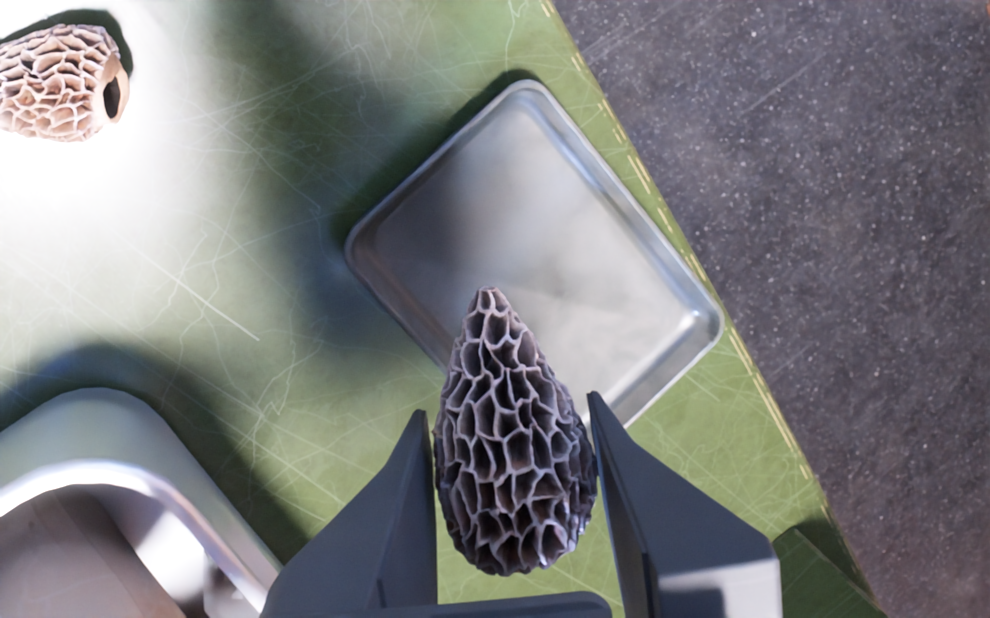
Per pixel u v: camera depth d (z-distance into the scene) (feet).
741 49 4.787
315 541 0.620
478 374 0.745
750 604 0.523
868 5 4.934
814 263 5.047
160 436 1.131
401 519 0.643
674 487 0.618
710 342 1.339
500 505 0.695
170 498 0.992
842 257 5.087
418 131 1.247
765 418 1.434
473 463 0.713
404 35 1.227
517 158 1.274
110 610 0.880
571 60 1.287
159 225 1.181
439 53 1.241
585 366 1.336
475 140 1.257
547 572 1.376
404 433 0.754
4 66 1.038
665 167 4.765
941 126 5.143
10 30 1.113
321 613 0.542
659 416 1.387
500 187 1.273
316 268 1.236
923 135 5.120
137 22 1.145
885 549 5.466
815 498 1.480
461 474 0.719
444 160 1.246
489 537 0.702
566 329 1.322
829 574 1.361
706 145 4.805
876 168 5.070
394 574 0.602
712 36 4.739
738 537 0.550
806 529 1.484
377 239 1.241
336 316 1.250
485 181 1.267
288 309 1.234
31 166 1.137
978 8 5.110
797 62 4.873
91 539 1.015
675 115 4.744
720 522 0.569
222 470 1.239
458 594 1.345
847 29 4.920
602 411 0.740
